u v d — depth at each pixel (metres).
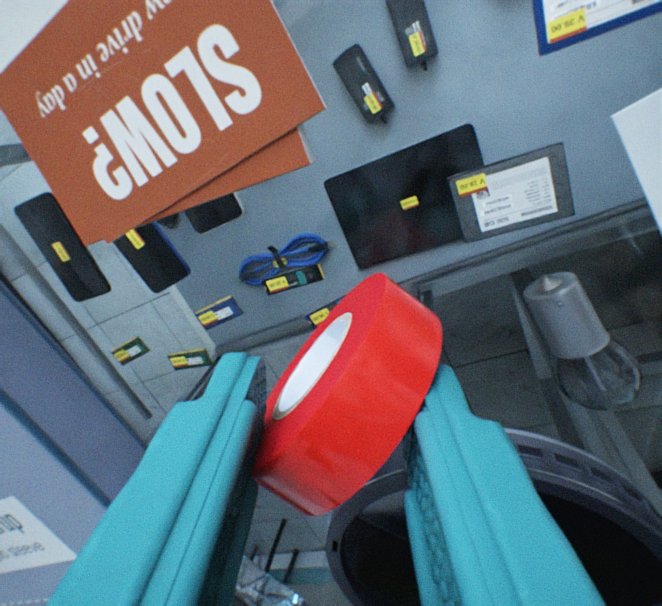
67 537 0.205
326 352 0.134
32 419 0.172
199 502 0.061
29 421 0.170
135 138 0.129
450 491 0.065
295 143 0.119
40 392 0.178
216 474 0.066
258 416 0.102
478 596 0.050
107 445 0.194
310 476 0.087
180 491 0.062
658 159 0.104
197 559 0.053
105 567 0.050
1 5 0.121
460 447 0.073
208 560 0.054
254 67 0.111
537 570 0.052
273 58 0.109
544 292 0.115
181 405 0.082
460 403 0.087
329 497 0.089
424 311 0.106
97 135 0.132
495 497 0.063
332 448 0.084
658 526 0.133
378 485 0.151
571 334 0.114
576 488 0.130
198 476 0.065
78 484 0.180
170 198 0.136
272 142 0.120
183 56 0.114
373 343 0.088
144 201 0.138
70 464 0.177
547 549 0.055
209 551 0.055
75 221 0.150
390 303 0.097
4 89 0.132
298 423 0.088
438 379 0.094
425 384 0.089
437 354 0.095
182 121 0.123
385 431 0.085
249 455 0.091
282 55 0.108
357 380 0.085
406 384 0.088
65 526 0.200
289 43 0.107
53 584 0.234
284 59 0.109
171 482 0.063
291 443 0.085
